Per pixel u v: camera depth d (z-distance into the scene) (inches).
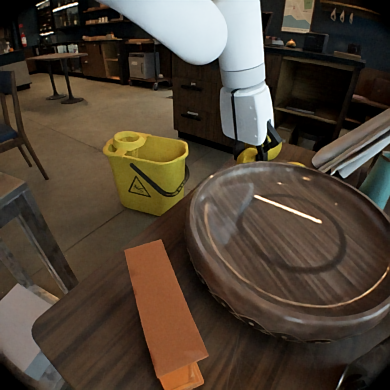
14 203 15.55
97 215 57.86
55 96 154.42
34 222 17.78
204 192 13.67
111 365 8.23
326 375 7.93
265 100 14.66
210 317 10.02
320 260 10.34
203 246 9.71
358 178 19.00
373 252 10.66
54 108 134.12
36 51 244.15
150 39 158.33
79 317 9.70
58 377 24.72
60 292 40.42
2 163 78.83
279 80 63.22
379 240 11.13
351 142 17.39
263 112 14.94
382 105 99.07
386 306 7.42
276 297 8.84
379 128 15.40
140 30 171.25
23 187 15.91
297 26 112.74
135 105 136.96
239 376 8.09
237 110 15.79
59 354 8.34
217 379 8.01
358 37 98.96
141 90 169.75
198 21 9.45
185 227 11.15
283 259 10.39
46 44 225.92
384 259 10.12
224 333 9.45
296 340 7.84
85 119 116.35
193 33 9.73
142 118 117.83
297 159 22.45
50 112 127.68
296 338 7.67
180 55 10.60
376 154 17.90
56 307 9.98
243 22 11.48
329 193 14.52
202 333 9.44
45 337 8.82
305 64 72.44
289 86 74.86
